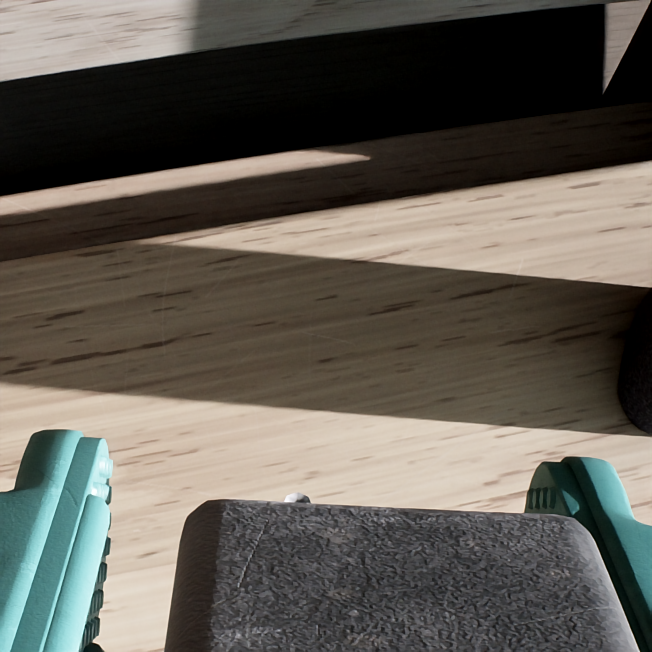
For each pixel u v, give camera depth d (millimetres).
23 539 166
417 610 91
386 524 103
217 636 88
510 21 405
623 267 317
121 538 290
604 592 93
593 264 317
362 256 318
